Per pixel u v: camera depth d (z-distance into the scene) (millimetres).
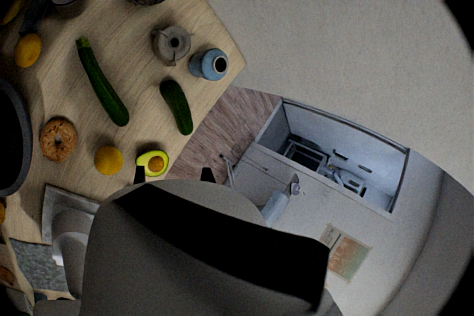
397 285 675
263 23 296
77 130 237
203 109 448
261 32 327
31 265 143
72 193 258
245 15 297
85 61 181
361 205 1343
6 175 89
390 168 1688
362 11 130
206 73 327
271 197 1466
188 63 356
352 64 244
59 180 229
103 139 288
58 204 221
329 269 1235
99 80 214
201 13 306
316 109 2102
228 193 59
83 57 175
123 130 315
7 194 83
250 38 369
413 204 961
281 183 1915
